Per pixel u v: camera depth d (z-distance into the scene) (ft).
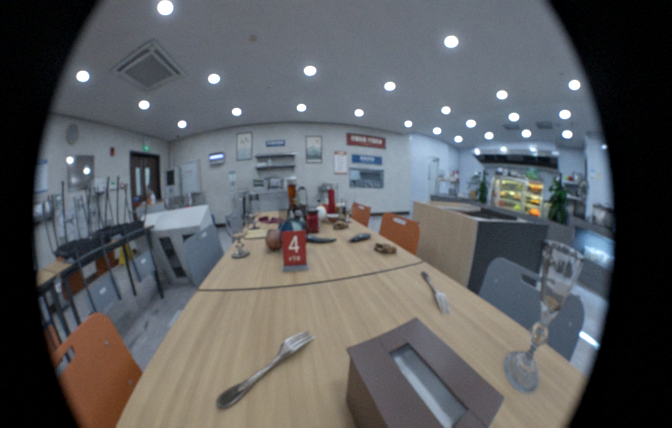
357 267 1.735
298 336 0.920
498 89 4.828
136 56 2.340
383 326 0.959
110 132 4.659
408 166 19.328
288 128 15.690
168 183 12.979
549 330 0.415
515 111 6.125
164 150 12.035
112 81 2.274
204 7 2.517
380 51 5.798
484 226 1.600
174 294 5.070
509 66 2.976
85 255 1.235
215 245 2.705
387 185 19.116
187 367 0.588
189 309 1.004
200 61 4.893
